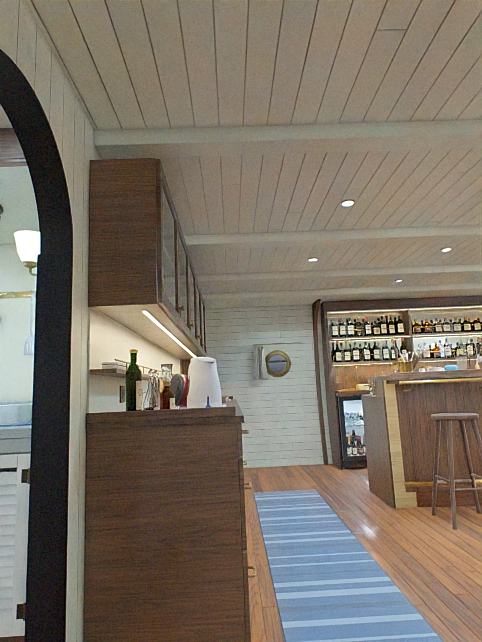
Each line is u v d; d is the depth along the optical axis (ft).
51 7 4.216
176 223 7.656
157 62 4.977
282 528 10.420
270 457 18.923
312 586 7.325
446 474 11.759
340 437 17.613
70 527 4.721
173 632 4.978
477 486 11.651
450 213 9.884
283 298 18.429
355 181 8.115
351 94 5.678
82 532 5.080
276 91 5.555
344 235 10.617
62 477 4.602
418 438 11.969
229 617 5.017
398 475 11.852
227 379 19.741
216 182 7.906
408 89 5.632
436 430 11.051
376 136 6.283
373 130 6.295
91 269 5.656
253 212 9.323
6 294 7.515
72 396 4.938
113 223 5.766
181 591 5.051
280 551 8.960
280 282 15.613
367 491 13.717
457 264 14.283
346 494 13.463
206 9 4.316
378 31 4.682
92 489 5.212
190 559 5.110
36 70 4.323
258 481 15.940
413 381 11.496
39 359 4.799
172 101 5.655
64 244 5.017
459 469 11.752
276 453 18.984
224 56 4.934
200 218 9.515
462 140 6.466
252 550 9.142
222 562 5.112
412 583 7.311
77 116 5.504
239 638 4.984
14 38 3.882
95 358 5.730
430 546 8.913
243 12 4.370
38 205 4.965
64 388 4.754
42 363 4.793
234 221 9.773
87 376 5.482
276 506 12.384
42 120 4.425
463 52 5.039
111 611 4.999
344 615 6.356
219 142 6.229
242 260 12.747
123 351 7.248
